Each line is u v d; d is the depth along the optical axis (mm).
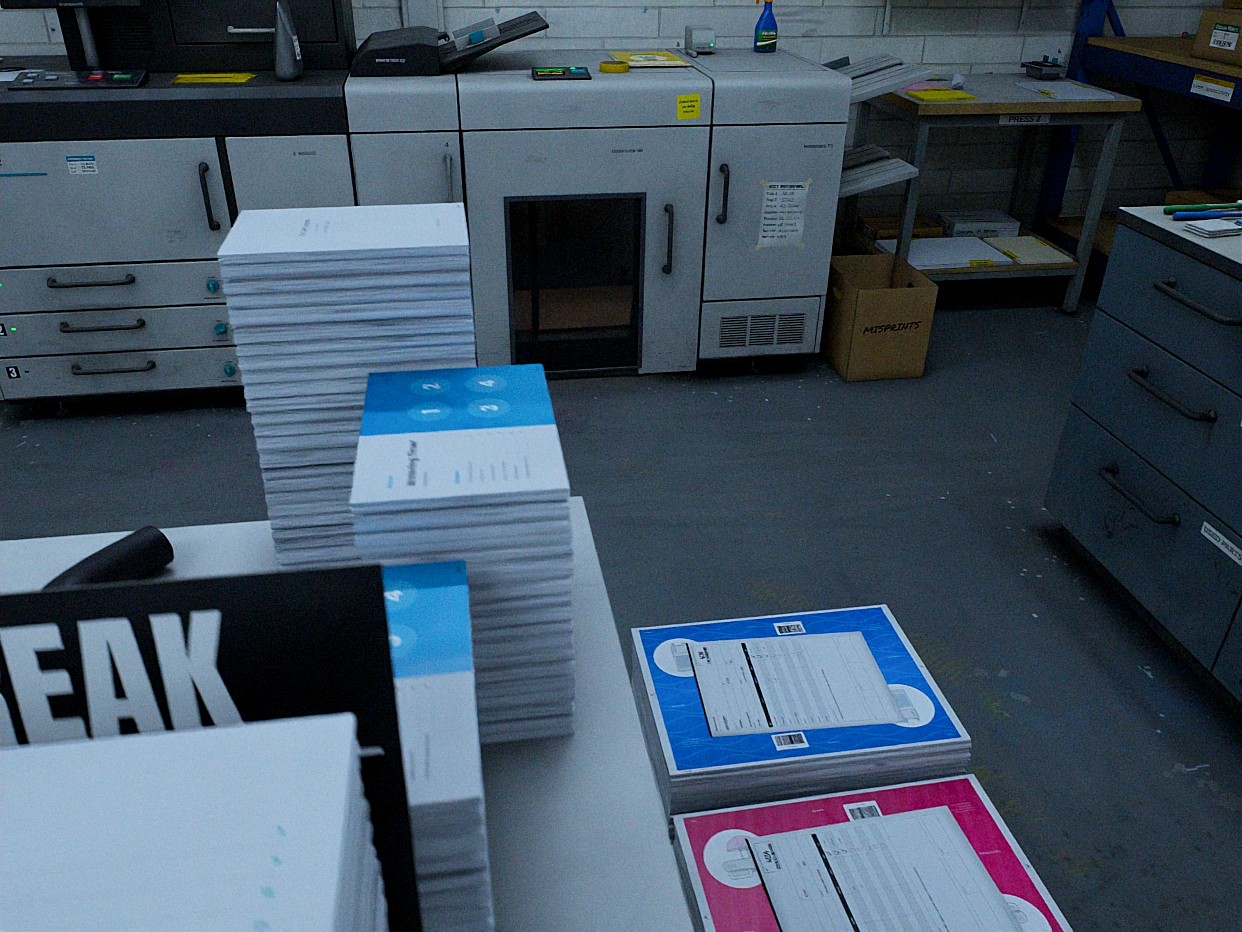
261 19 2923
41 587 954
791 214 3180
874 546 2577
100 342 3014
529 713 778
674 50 3492
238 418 3159
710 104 2965
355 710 469
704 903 1242
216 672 450
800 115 3026
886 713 1477
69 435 3047
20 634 429
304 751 394
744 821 1354
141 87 2719
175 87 2724
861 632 1640
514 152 2939
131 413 3180
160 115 2729
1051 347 3749
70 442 3008
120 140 2744
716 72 3060
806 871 1283
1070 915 1642
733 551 2550
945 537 2618
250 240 810
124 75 2742
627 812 729
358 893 395
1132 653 2221
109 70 2926
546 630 742
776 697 1504
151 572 959
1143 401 2180
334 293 815
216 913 331
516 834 710
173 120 2741
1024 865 1296
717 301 3298
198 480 2823
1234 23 3315
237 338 813
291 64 2796
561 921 650
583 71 2925
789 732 1441
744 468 2922
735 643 1612
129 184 2804
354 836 399
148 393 3160
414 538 680
